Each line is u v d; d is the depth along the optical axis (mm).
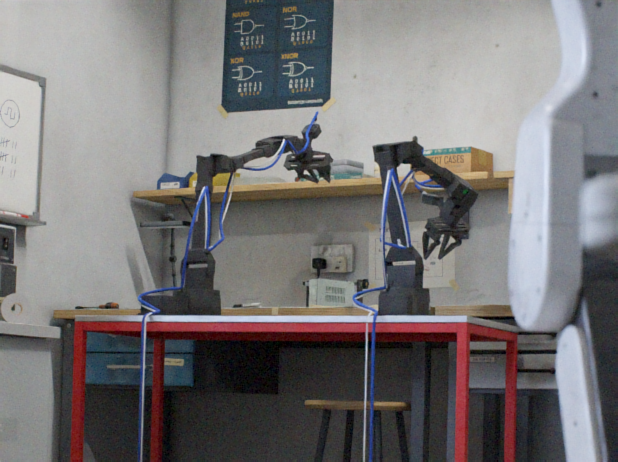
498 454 4681
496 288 4798
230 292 5258
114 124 5180
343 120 5121
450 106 4940
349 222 5069
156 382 4416
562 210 1827
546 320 1852
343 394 5012
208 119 5376
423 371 4241
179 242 5379
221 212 4234
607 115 1856
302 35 5231
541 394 4184
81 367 4012
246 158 4316
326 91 5163
